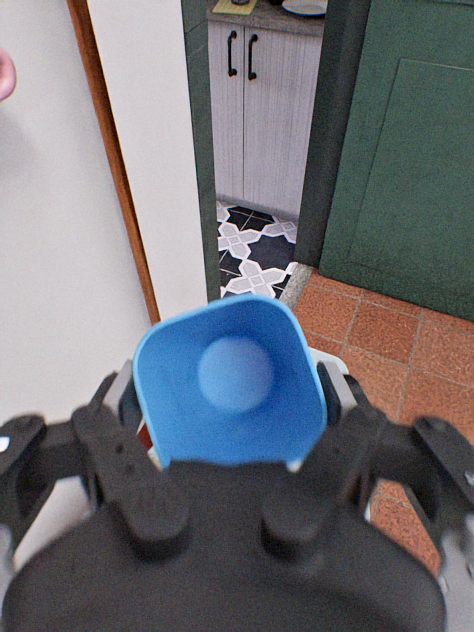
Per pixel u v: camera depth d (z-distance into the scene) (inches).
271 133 71.80
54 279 14.68
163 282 22.35
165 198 19.77
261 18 58.47
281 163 75.11
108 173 15.49
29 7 10.67
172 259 22.45
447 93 48.25
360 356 66.46
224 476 4.26
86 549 3.44
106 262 17.14
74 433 5.16
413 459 5.03
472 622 3.21
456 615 3.21
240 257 80.30
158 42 15.69
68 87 12.58
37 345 14.96
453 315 70.73
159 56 16.01
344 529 3.64
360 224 65.47
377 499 53.40
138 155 16.80
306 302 73.37
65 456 5.13
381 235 65.30
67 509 20.75
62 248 14.54
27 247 13.11
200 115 19.94
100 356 19.01
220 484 4.15
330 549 3.45
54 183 13.28
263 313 7.10
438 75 47.38
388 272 69.80
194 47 17.67
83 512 22.43
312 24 56.70
